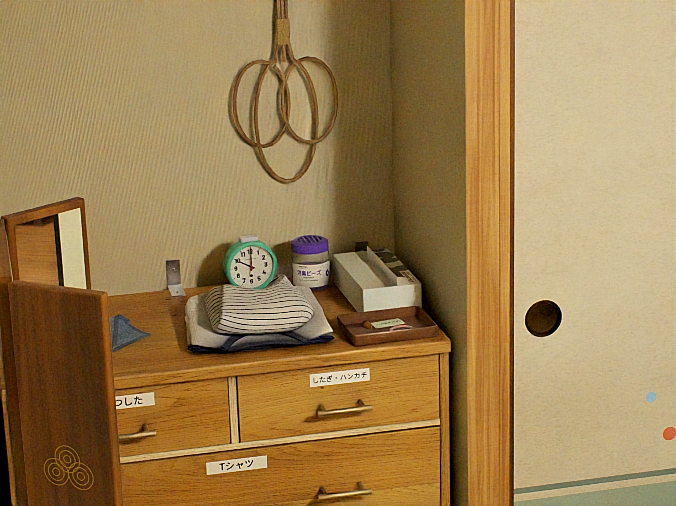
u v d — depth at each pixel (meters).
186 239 3.293
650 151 2.957
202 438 2.927
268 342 2.952
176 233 3.284
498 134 2.842
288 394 2.940
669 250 3.022
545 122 2.895
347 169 3.327
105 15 3.130
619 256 3.002
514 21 2.828
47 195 3.204
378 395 2.981
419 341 2.966
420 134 3.117
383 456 3.018
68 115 3.168
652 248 3.013
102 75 3.161
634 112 2.928
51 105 3.156
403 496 3.051
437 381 3.000
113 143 3.204
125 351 2.962
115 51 3.154
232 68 3.215
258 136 3.241
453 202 2.942
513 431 3.055
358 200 3.351
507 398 2.992
